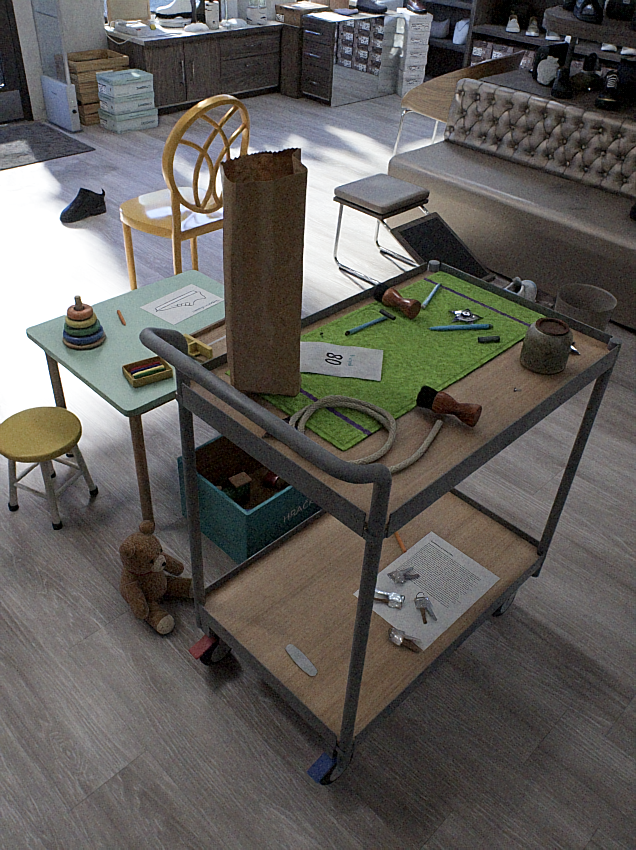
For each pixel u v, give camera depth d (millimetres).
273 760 1580
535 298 3084
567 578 2026
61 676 1716
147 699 1680
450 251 3223
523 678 1769
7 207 3880
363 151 4901
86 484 2174
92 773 1540
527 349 1368
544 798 1543
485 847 1460
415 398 1284
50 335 2036
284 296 1146
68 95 4777
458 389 1320
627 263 2964
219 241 3666
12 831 1443
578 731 1667
